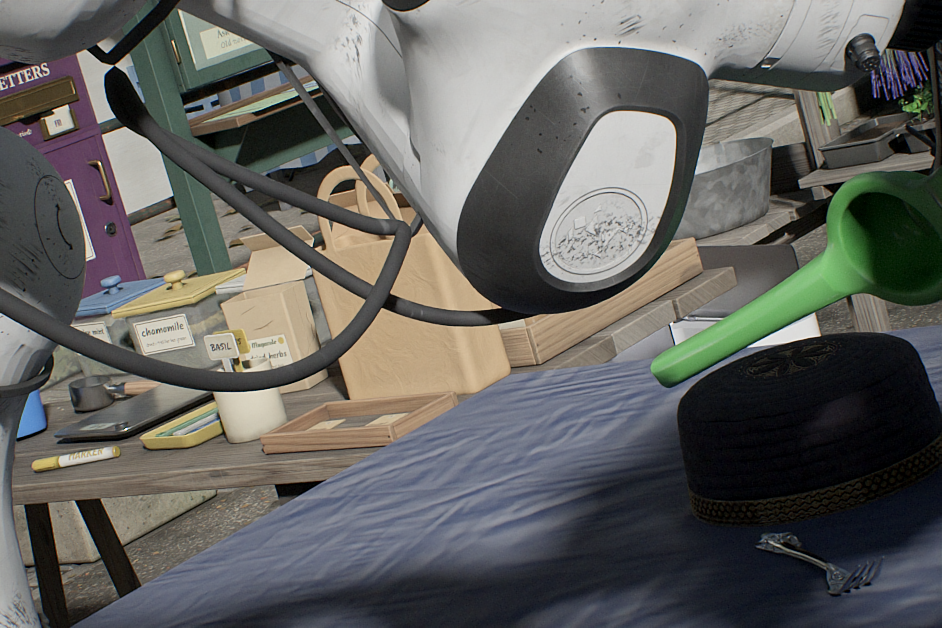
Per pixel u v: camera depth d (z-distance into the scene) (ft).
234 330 10.078
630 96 2.770
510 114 2.791
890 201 3.336
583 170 2.792
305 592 5.950
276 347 10.789
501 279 2.877
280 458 9.592
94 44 2.596
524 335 9.906
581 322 10.127
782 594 4.942
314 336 10.875
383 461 7.058
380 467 6.996
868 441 5.360
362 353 10.044
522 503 6.182
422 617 5.481
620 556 5.506
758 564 5.172
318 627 5.633
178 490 9.942
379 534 6.282
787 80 2.940
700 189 15.491
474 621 5.344
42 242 3.201
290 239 2.868
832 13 2.855
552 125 2.768
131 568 13.412
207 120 22.030
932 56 3.589
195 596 6.202
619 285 2.919
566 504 6.056
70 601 18.761
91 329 12.527
